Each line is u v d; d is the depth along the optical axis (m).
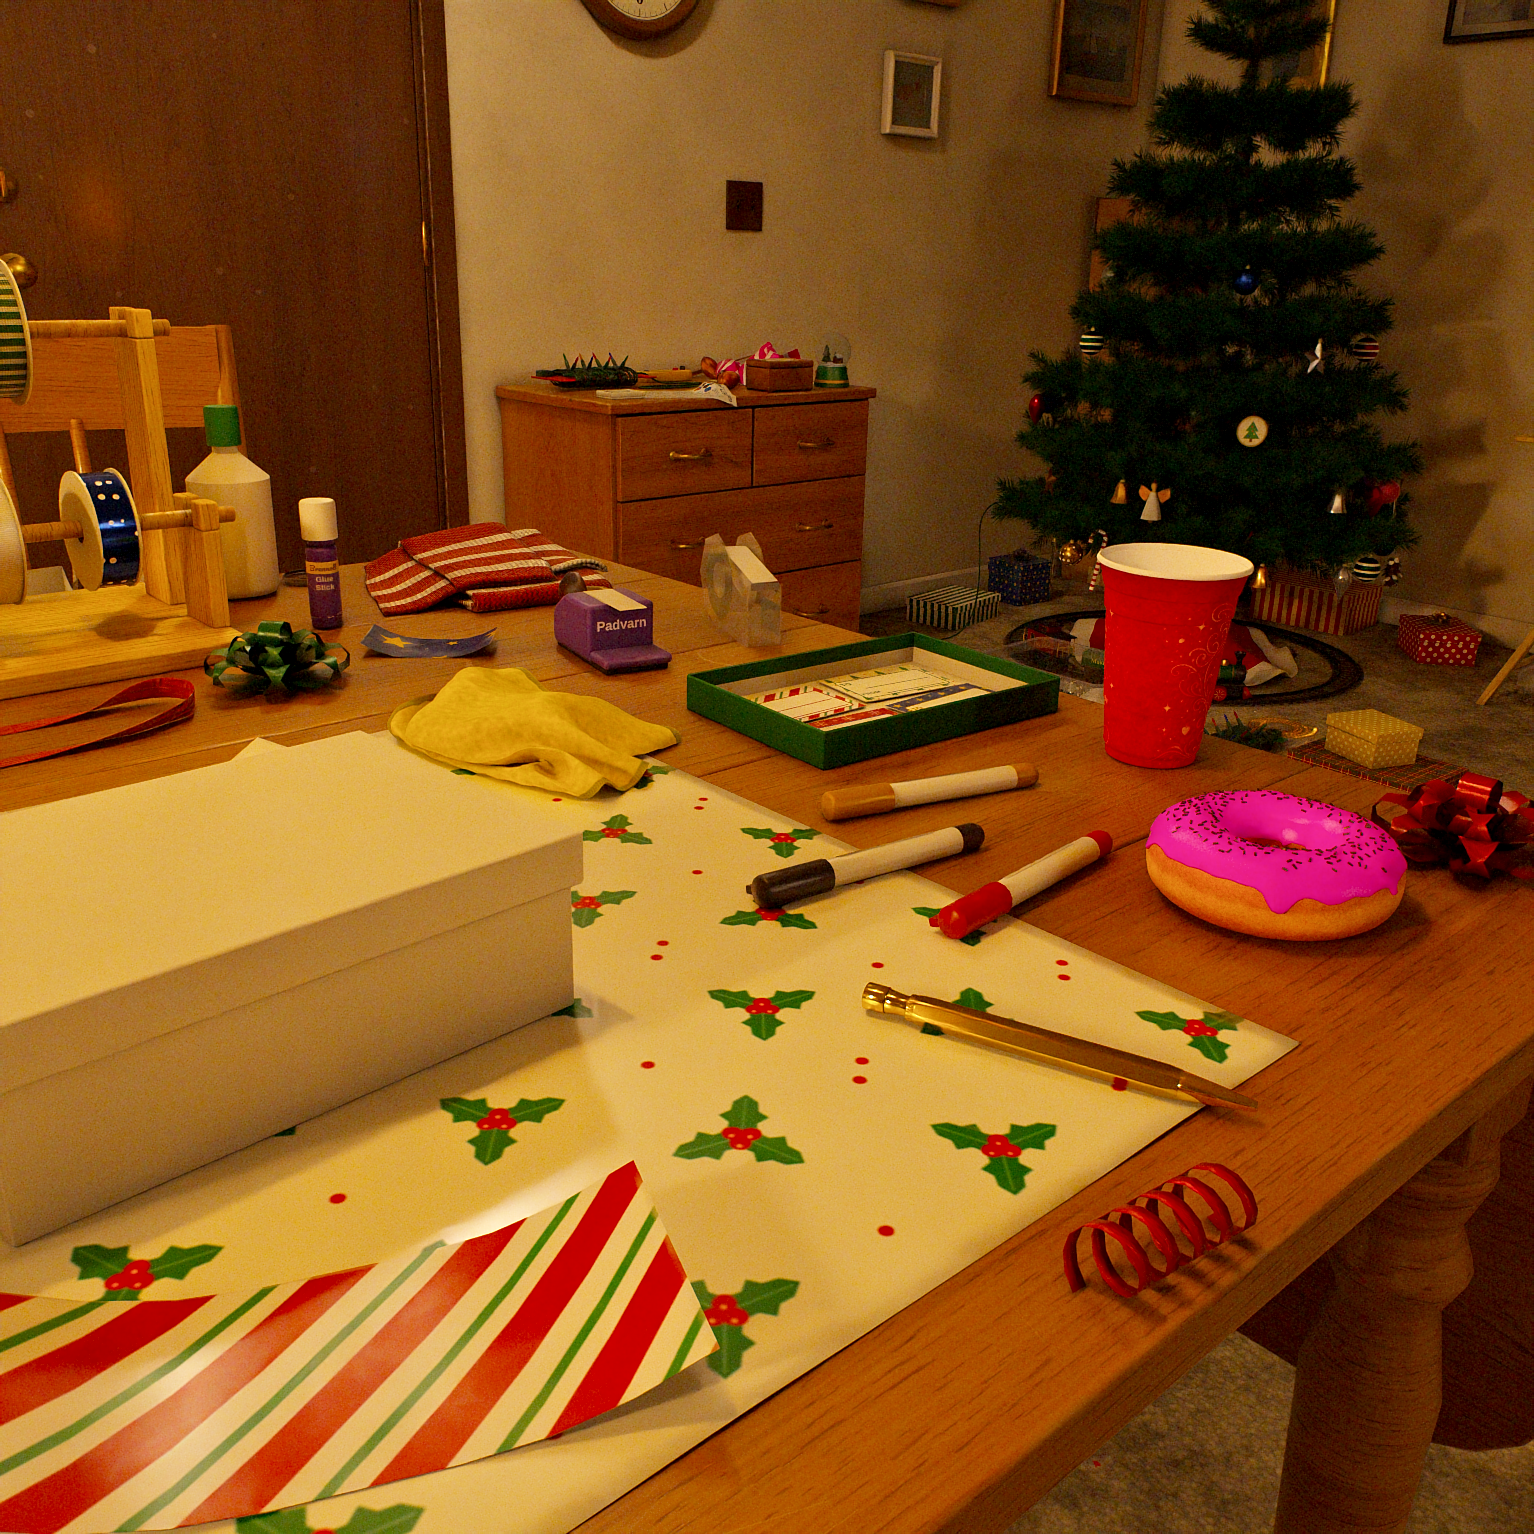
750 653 0.951
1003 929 0.567
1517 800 0.640
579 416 2.982
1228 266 3.234
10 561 0.819
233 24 2.626
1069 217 4.358
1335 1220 0.415
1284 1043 0.488
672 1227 0.389
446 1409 0.325
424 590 1.060
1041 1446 0.323
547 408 3.066
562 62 3.088
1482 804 0.629
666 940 0.551
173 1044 0.392
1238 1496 1.223
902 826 0.668
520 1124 0.433
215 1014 0.395
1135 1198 0.378
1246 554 3.272
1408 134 3.932
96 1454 0.304
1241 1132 0.439
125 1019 0.376
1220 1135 0.437
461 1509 0.300
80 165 2.521
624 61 3.189
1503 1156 0.735
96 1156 0.384
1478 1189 0.655
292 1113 0.426
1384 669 3.767
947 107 3.891
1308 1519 0.745
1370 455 3.454
